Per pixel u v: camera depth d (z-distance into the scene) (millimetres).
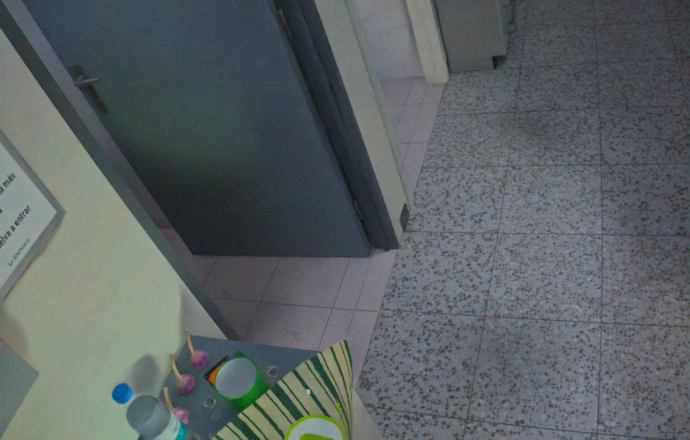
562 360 1827
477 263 2213
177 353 1136
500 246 2236
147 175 2375
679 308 1812
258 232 2467
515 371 1854
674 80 2594
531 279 2085
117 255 988
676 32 2850
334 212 2242
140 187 2778
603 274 2000
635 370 1720
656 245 2010
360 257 2421
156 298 1081
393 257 2365
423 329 2080
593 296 1953
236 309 2426
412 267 2298
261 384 937
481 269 2187
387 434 1838
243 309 2414
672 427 1561
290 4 1672
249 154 2123
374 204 2224
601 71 2803
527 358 1873
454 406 1836
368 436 1192
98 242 948
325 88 1858
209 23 1732
